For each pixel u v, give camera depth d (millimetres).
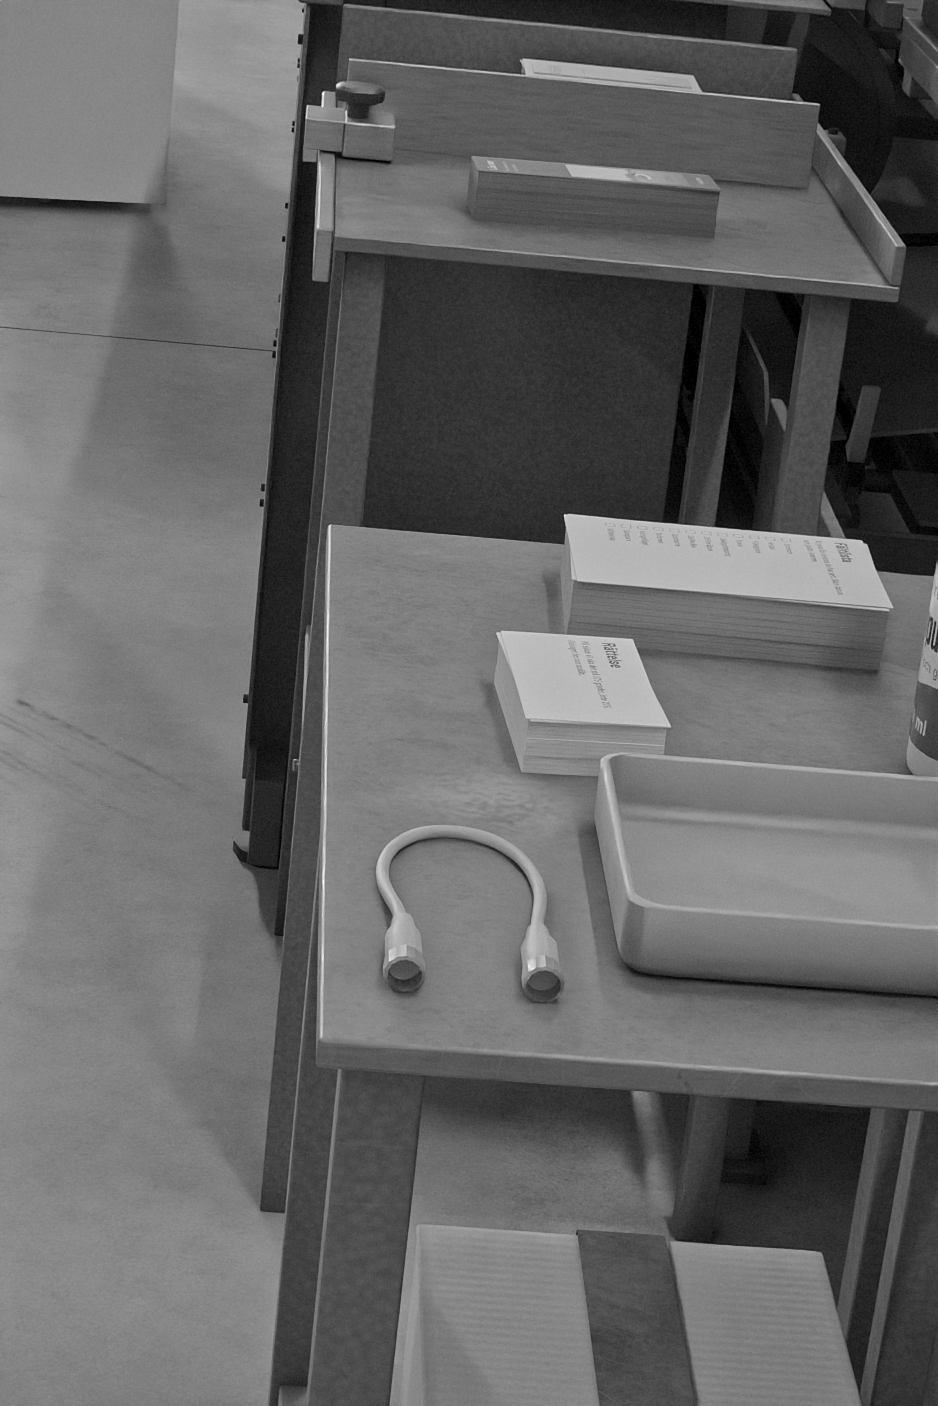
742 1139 2671
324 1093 1694
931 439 3946
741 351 3113
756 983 1177
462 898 1221
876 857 1289
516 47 2759
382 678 1432
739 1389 1588
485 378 3002
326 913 1196
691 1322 1642
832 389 2312
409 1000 1135
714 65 2771
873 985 1174
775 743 1407
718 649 1505
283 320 2894
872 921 1166
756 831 1301
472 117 2518
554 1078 1110
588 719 1341
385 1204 1148
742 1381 1595
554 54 2762
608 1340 1614
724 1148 2537
